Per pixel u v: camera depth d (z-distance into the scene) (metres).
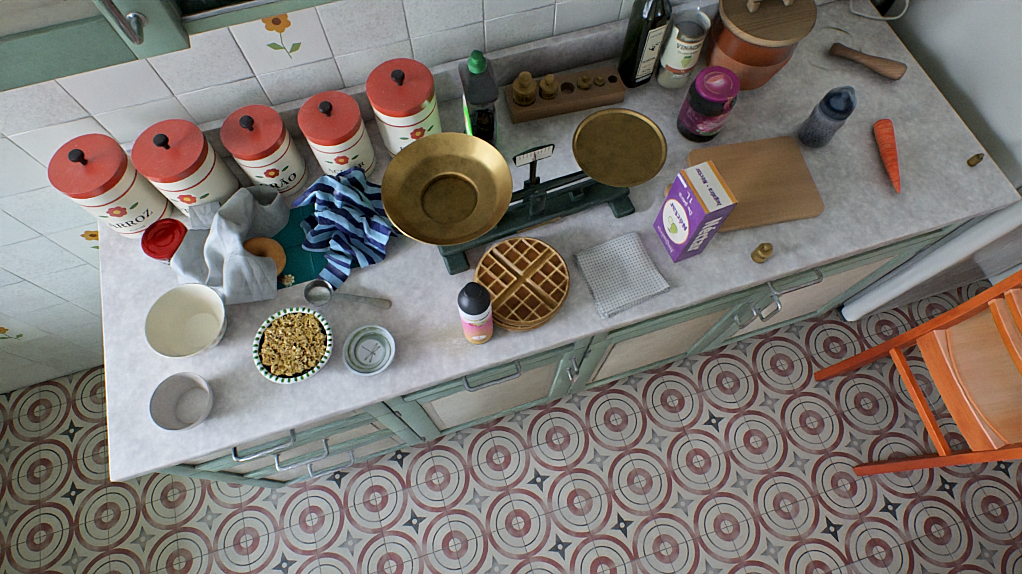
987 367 1.458
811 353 1.938
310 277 1.102
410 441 1.640
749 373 1.914
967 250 1.392
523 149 1.213
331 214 1.062
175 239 1.056
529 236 1.133
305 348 0.995
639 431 1.844
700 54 1.309
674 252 1.075
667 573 1.686
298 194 1.175
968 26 1.234
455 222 0.965
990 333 1.493
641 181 0.992
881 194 1.162
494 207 0.951
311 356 0.992
